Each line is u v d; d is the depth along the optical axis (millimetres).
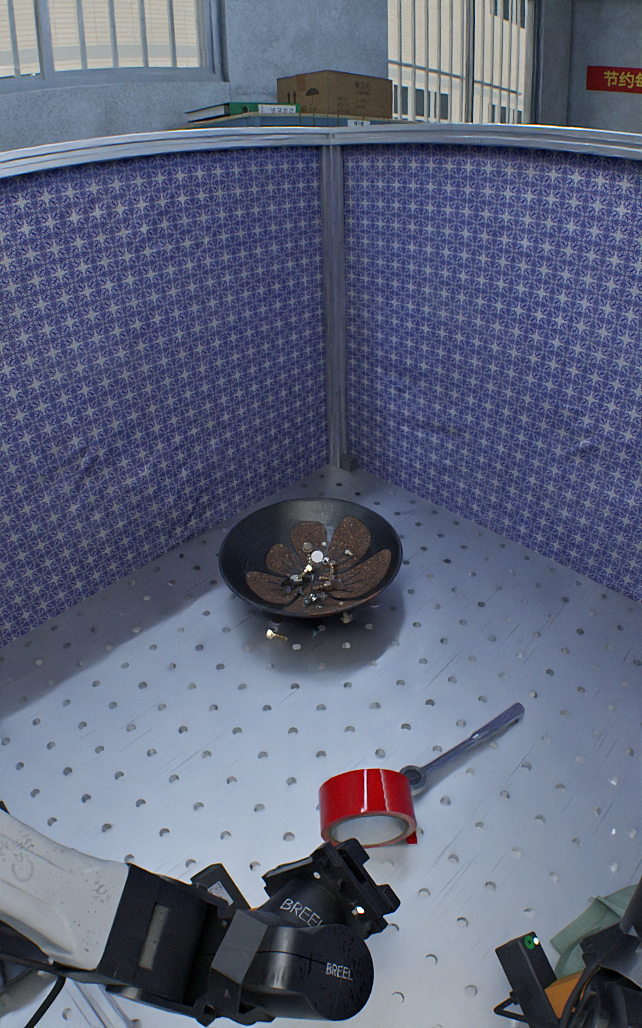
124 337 753
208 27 1668
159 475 901
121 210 664
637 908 276
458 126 664
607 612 823
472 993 423
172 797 601
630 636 779
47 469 746
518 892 496
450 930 470
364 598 771
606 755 621
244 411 981
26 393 678
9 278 597
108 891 253
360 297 979
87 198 623
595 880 495
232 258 827
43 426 716
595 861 512
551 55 3161
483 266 780
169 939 263
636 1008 198
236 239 816
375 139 763
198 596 886
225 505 1040
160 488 913
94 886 248
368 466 1172
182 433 902
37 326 652
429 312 890
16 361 650
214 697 724
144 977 238
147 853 542
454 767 628
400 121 1824
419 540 990
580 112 3541
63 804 584
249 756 650
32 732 666
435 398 966
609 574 857
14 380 658
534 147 610
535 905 482
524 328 782
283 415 1057
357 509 920
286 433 1083
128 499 873
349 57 2114
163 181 686
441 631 812
